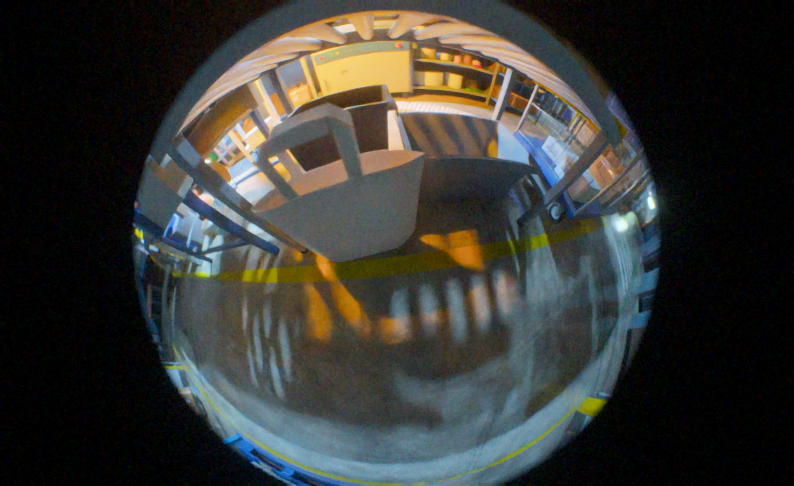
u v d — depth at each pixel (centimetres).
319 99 38.6
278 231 44.4
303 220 29.7
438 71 116.5
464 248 60.8
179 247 30.5
